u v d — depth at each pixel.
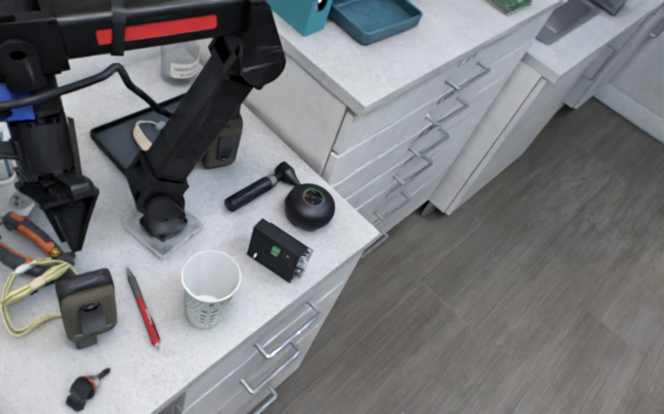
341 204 1.011
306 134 1.034
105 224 0.863
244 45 0.605
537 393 1.730
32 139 0.572
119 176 0.927
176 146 0.710
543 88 1.548
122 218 0.877
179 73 1.067
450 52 1.053
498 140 1.698
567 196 2.364
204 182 0.963
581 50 1.589
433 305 1.838
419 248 1.978
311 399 1.538
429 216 2.090
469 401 1.655
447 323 1.807
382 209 1.561
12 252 0.771
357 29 0.979
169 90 1.085
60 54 0.530
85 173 0.914
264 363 1.098
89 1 0.530
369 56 0.978
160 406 0.722
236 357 0.887
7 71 0.514
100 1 0.532
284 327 0.999
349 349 1.660
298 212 0.916
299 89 0.989
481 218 2.153
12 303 0.754
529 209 2.254
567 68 1.507
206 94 0.672
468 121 1.575
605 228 2.295
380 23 1.048
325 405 1.537
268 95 1.062
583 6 1.797
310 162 1.064
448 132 1.492
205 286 0.806
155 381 0.735
